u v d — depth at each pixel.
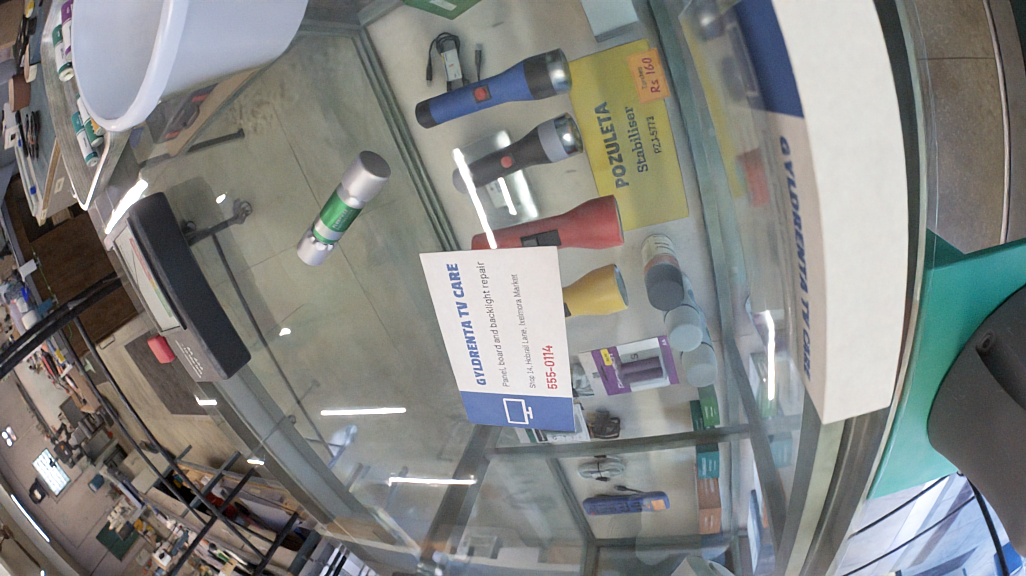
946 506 1.246
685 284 0.590
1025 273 0.174
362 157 0.116
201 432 2.759
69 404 3.713
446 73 0.546
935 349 0.241
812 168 0.051
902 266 0.052
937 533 1.365
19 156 0.419
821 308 0.063
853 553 1.570
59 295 1.016
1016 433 0.150
